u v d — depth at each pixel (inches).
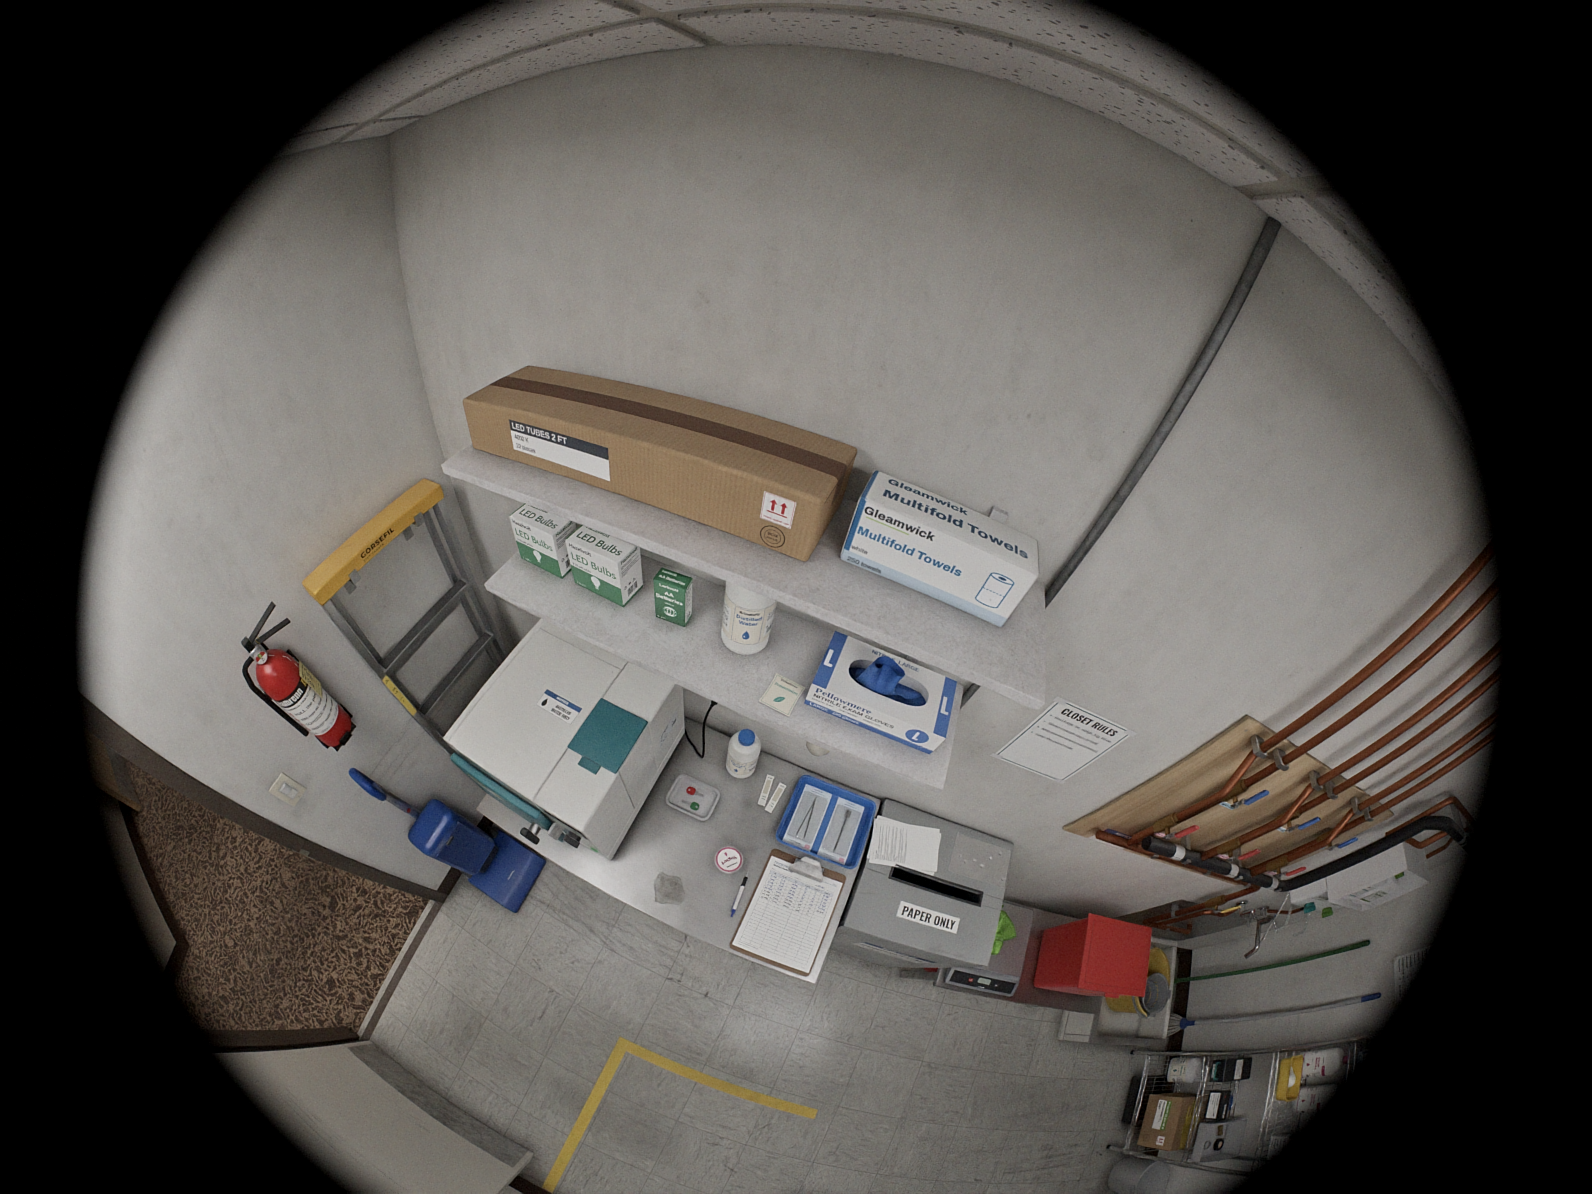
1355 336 8.02
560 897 68.20
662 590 31.90
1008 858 51.14
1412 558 11.57
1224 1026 47.97
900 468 25.29
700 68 10.87
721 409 24.39
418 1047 43.37
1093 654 28.84
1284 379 11.85
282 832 28.17
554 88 11.76
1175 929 57.09
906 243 16.06
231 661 21.33
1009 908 60.92
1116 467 19.76
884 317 19.25
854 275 18.08
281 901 48.06
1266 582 18.98
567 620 32.87
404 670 44.34
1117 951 47.91
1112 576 24.24
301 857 55.16
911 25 6.12
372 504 32.64
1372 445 10.42
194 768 17.88
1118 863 48.96
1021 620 23.73
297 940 45.26
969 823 53.28
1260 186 5.96
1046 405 19.29
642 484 23.12
